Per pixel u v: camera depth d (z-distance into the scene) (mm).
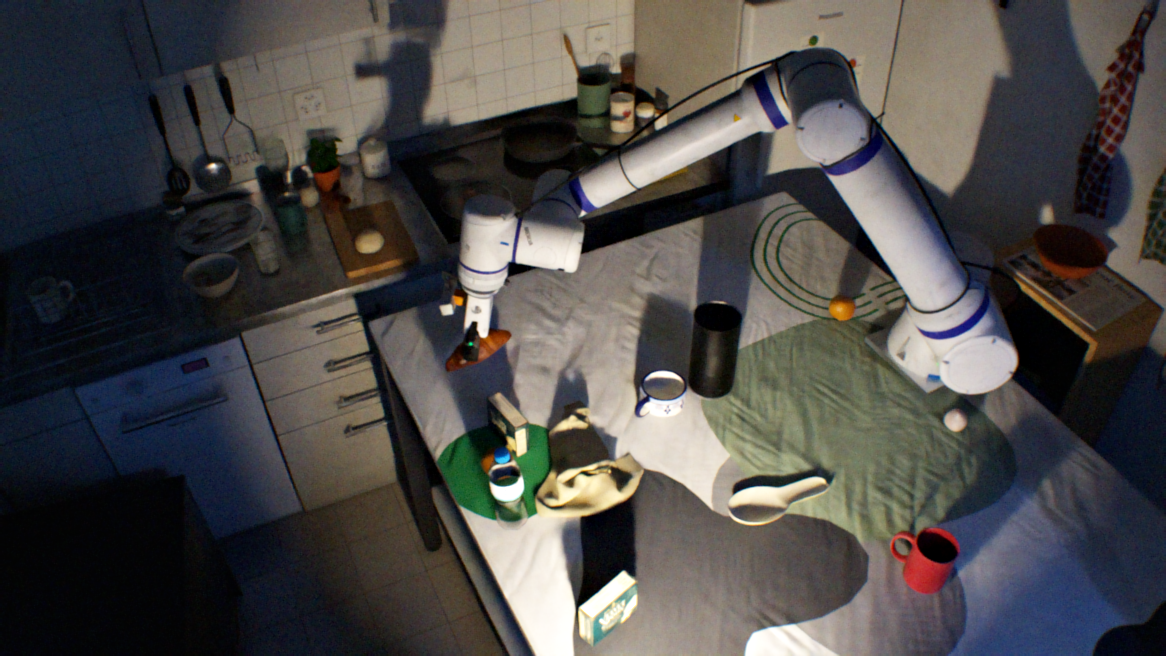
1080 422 2262
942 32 2540
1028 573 1571
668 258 2344
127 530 2098
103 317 2253
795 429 1875
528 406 1955
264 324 2255
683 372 2019
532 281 2289
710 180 2634
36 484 2277
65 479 2310
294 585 2660
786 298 2205
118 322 2235
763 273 2284
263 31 2083
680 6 2597
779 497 1728
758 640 1507
